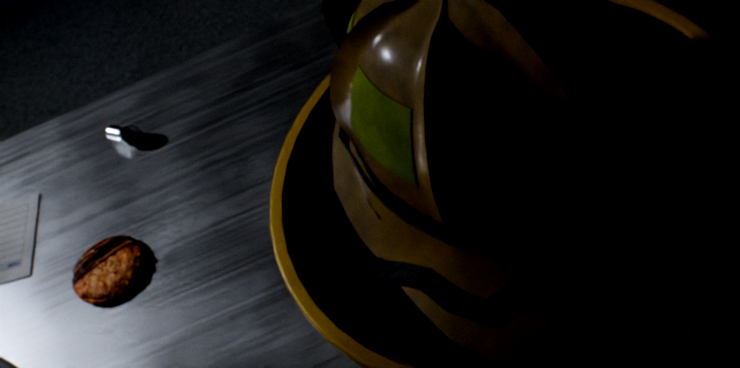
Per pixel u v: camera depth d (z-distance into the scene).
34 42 2.672
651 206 0.642
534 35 0.622
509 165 0.631
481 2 0.615
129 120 1.040
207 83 1.038
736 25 0.874
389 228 0.754
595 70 0.634
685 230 0.684
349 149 0.760
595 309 0.671
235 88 1.020
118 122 1.043
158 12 2.587
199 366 0.826
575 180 0.628
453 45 0.627
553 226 0.619
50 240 0.968
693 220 0.687
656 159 0.628
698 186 0.692
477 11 0.621
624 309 0.667
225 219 0.916
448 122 0.630
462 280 0.708
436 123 0.630
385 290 0.759
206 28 2.487
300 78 1.000
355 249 0.791
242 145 0.968
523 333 0.683
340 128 0.771
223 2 2.530
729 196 0.700
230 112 1.001
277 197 0.845
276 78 1.011
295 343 0.812
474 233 0.674
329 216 0.820
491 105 0.618
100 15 2.656
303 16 1.057
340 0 0.747
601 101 0.636
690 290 0.664
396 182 0.699
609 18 0.668
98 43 2.584
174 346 0.847
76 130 1.056
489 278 0.698
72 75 2.535
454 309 0.705
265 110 0.987
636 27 0.843
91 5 2.696
